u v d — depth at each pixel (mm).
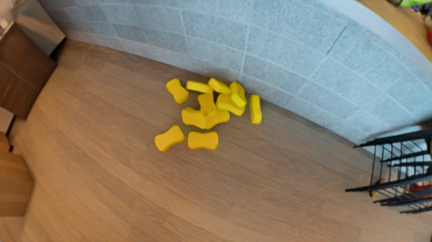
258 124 1173
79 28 1257
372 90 636
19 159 968
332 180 1036
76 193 983
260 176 1057
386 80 534
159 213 973
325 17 483
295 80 900
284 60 805
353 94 740
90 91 1279
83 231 886
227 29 779
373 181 1016
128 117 1190
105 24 1076
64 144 1110
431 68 163
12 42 692
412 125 601
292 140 1135
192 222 961
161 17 849
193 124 1101
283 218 965
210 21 768
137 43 1211
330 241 888
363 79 621
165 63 1354
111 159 1082
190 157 1097
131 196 1002
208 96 1173
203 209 990
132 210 971
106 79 1317
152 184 1035
